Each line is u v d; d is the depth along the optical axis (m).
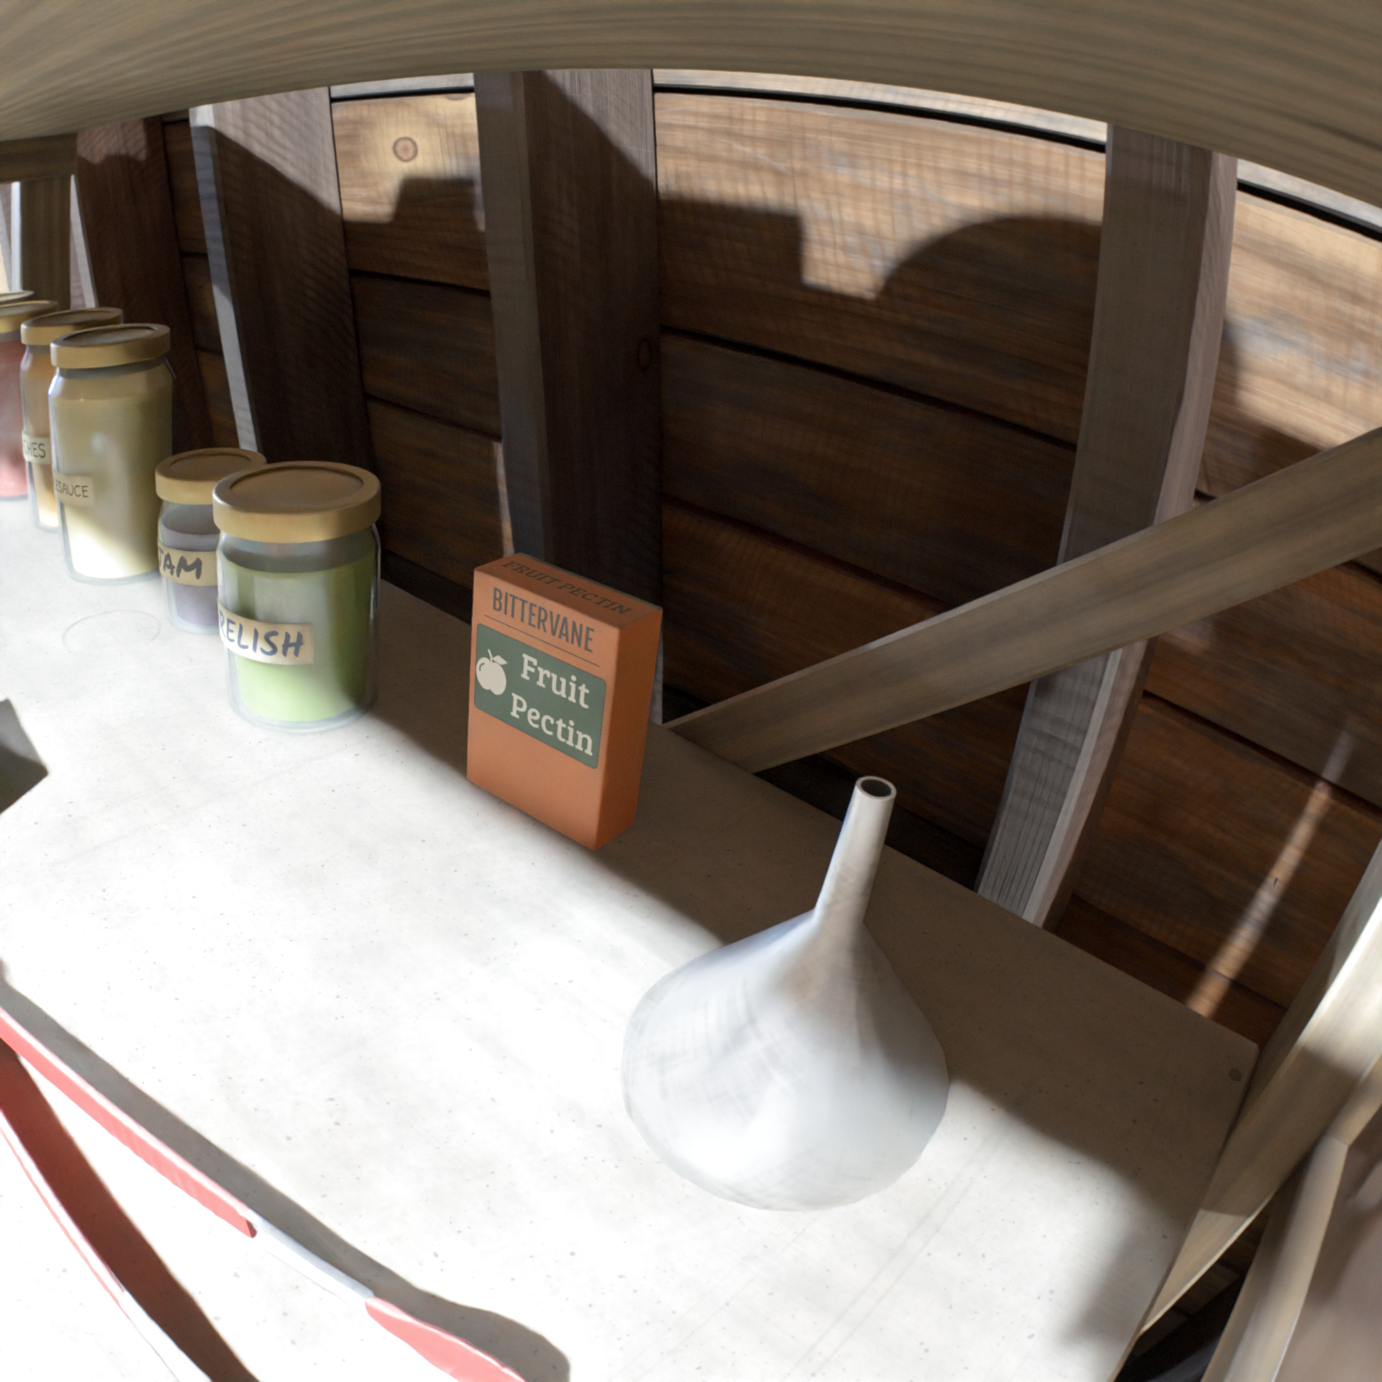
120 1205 0.275
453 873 0.442
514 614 0.446
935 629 0.429
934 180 0.530
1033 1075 0.345
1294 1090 0.283
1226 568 0.323
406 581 1.179
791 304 0.653
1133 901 0.647
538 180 0.601
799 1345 0.249
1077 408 0.535
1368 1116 0.269
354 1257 0.272
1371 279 0.353
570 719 0.444
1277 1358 0.203
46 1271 0.246
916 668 0.442
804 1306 0.262
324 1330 0.247
